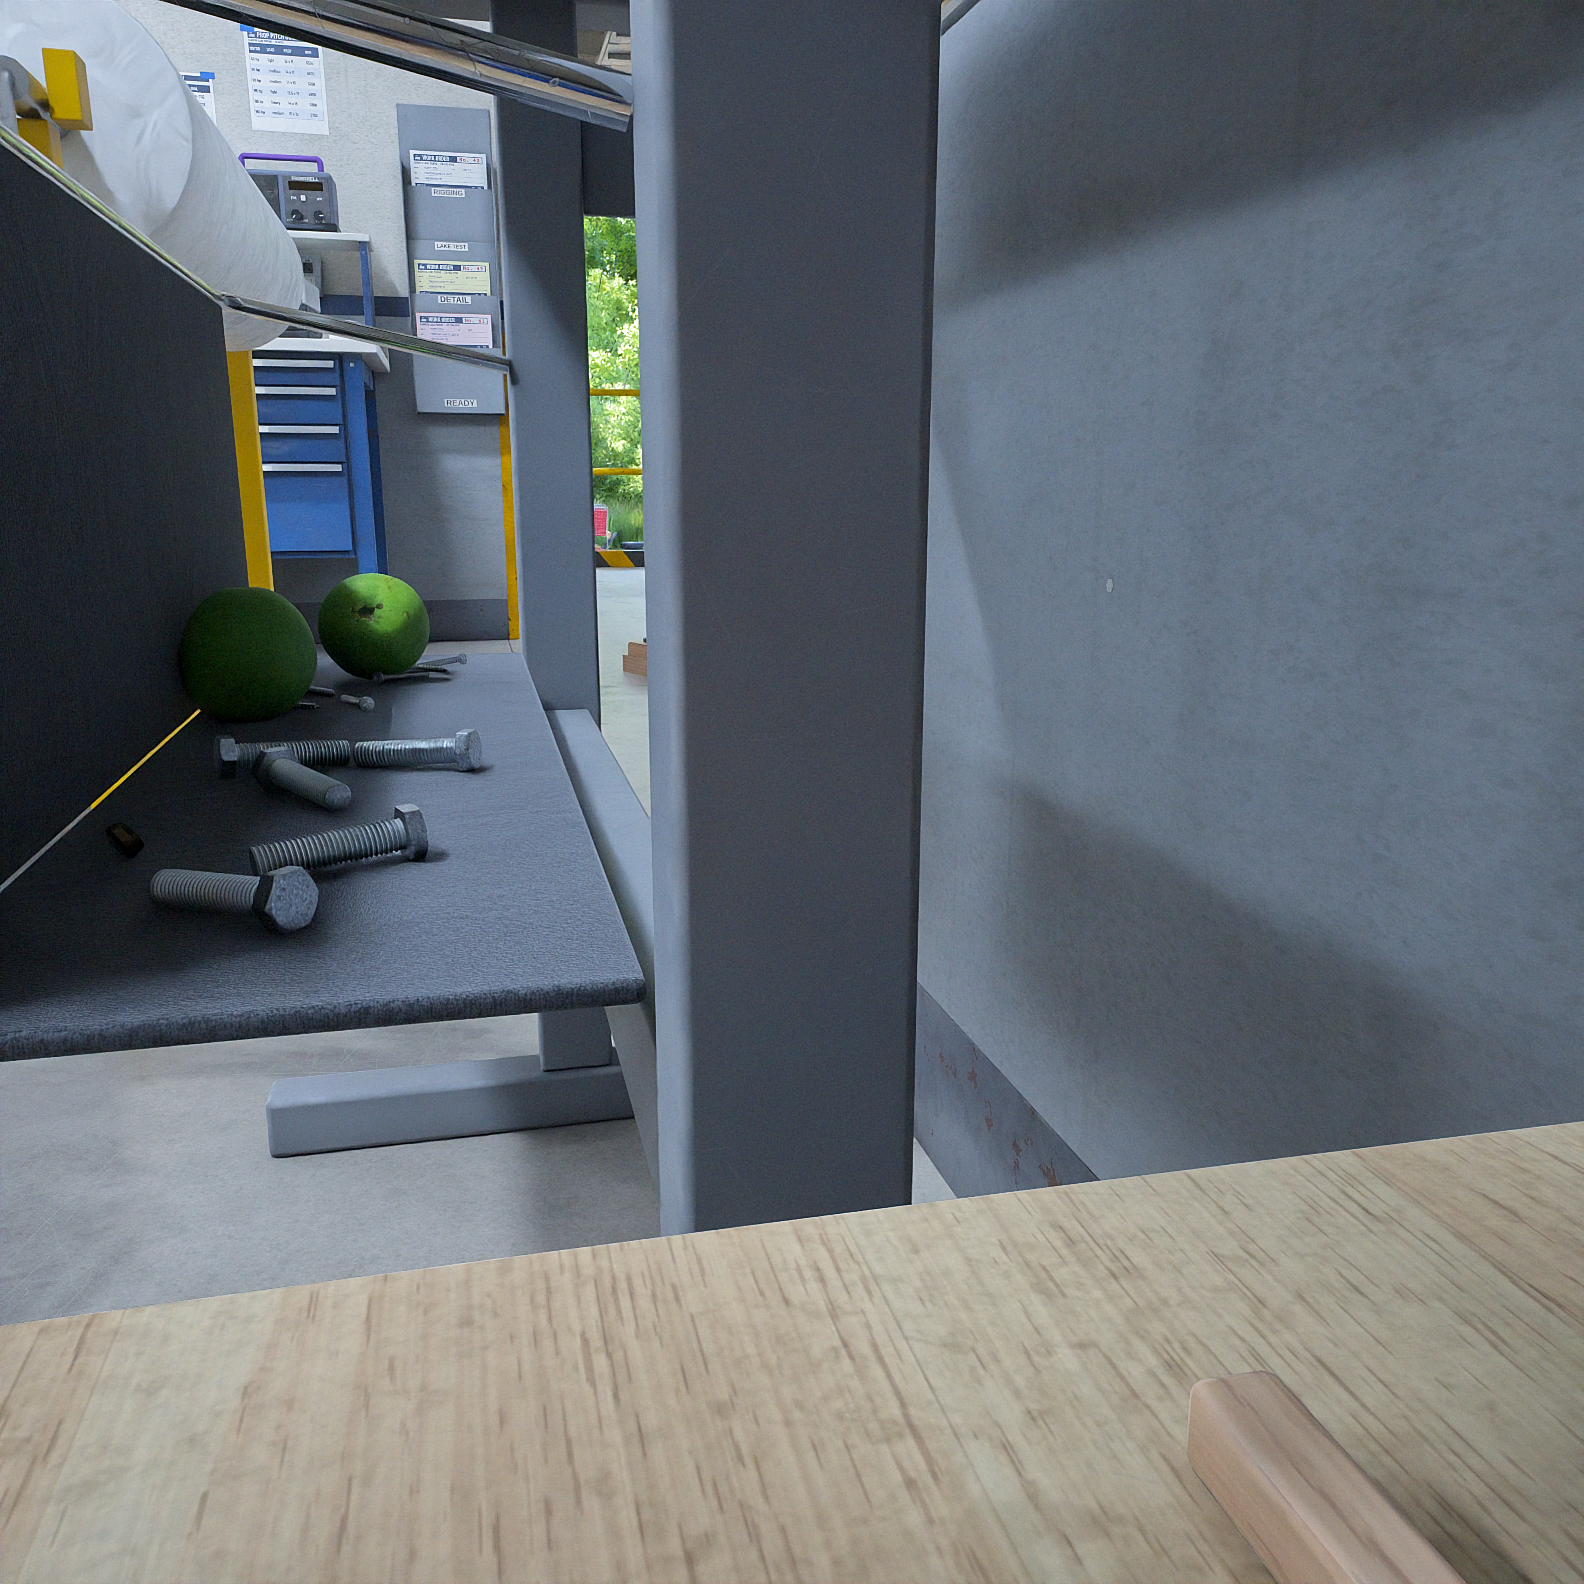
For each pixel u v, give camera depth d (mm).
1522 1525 158
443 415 4403
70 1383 182
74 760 529
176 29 3997
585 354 1013
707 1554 153
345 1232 988
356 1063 1272
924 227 284
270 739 692
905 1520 158
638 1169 1076
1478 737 471
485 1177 1064
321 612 865
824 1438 171
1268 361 579
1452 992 490
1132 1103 738
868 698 304
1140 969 720
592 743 931
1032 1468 166
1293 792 577
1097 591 745
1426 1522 158
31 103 1237
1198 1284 203
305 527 3719
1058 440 783
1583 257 418
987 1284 203
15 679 466
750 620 294
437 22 286
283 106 4103
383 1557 153
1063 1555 153
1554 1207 225
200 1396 179
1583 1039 434
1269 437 581
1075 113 741
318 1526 157
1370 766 527
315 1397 179
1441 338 478
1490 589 462
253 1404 178
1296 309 558
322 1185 1053
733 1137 321
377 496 4319
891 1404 177
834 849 311
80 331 575
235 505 945
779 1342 190
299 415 3652
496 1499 161
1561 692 434
